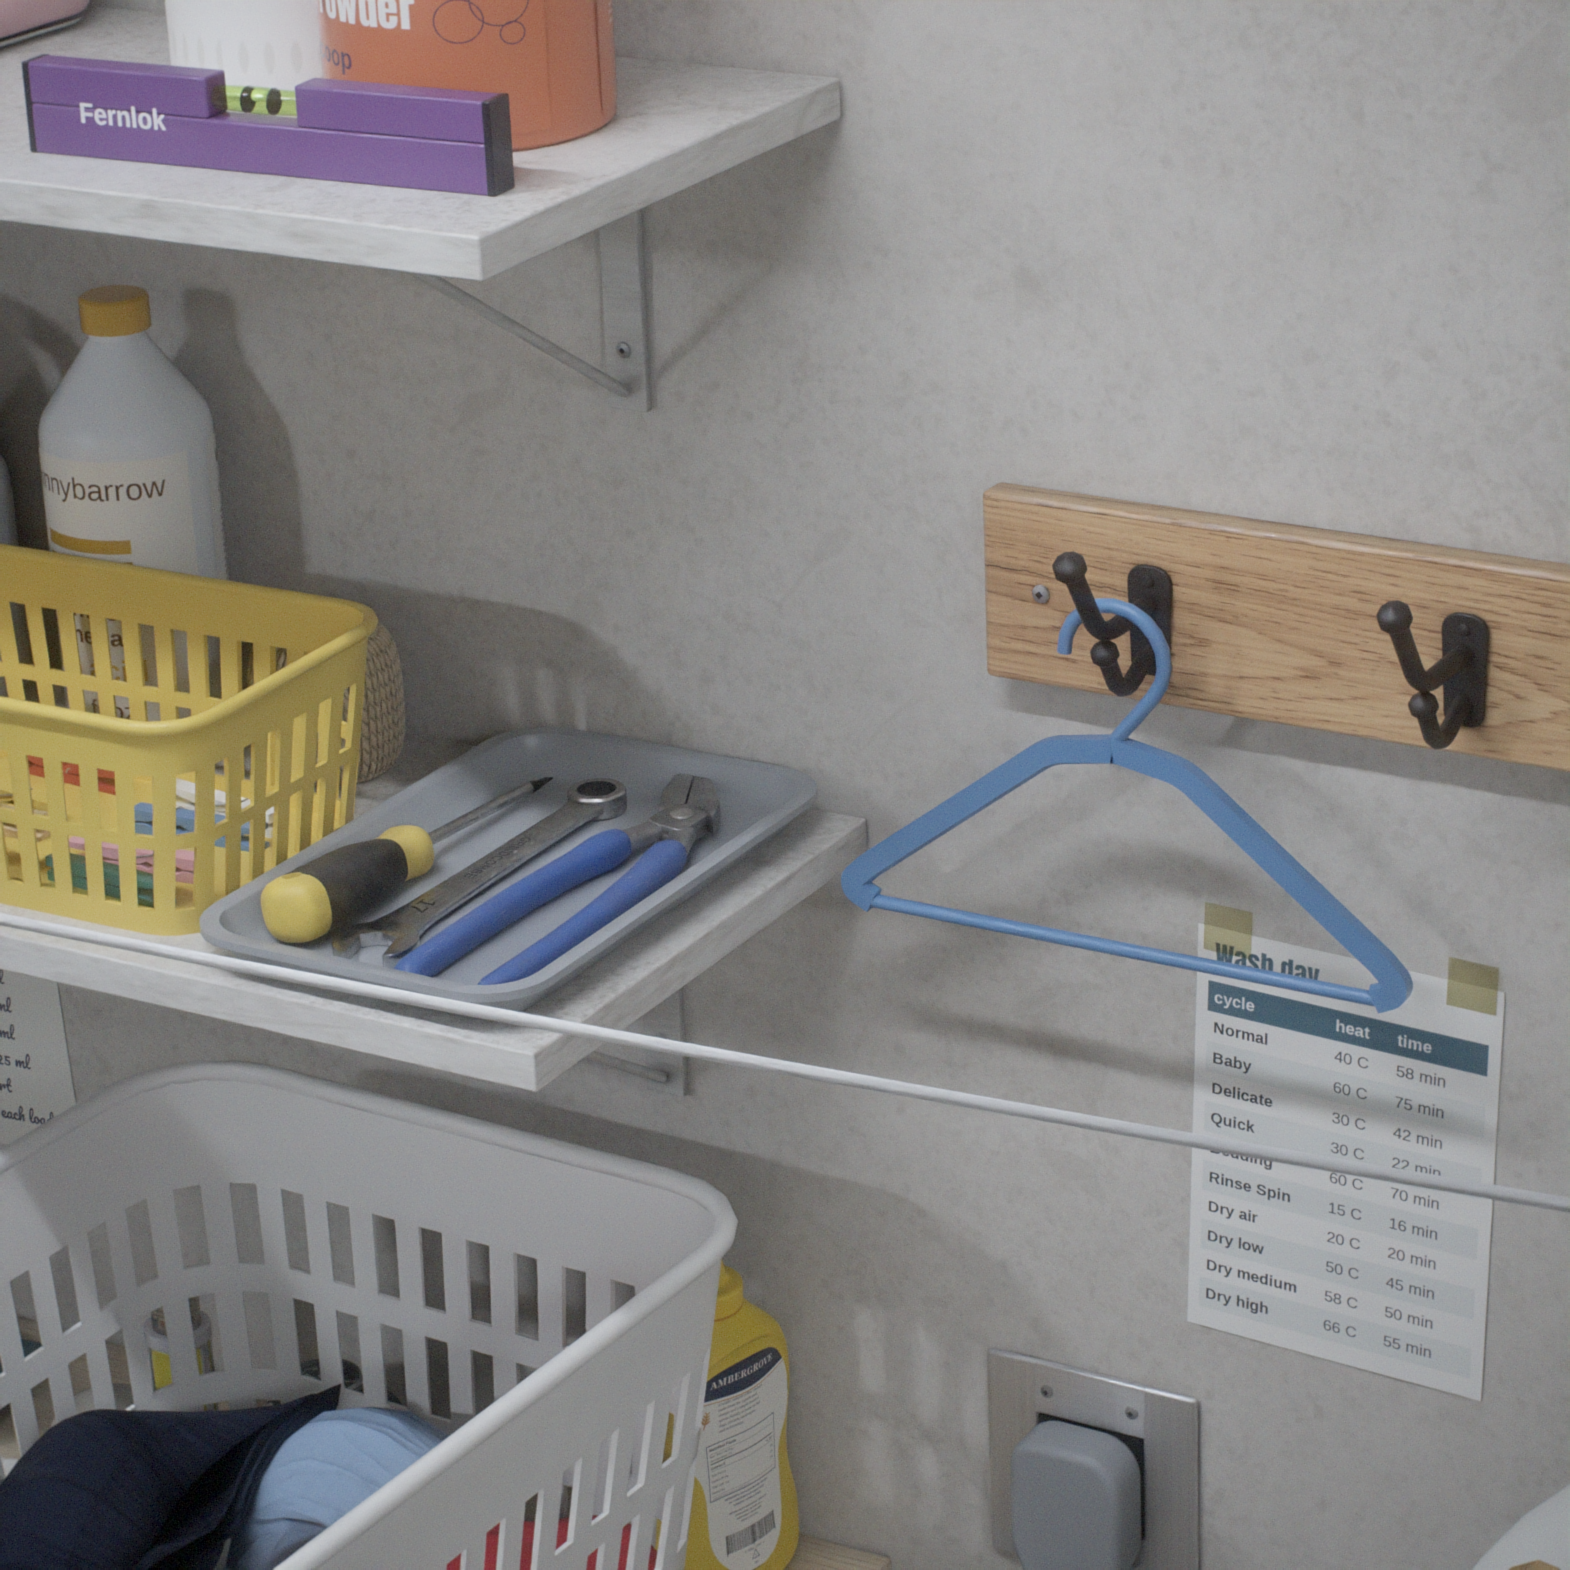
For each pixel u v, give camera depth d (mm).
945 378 2058
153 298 2282
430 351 2203
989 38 1986
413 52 1906
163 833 2039
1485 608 1936
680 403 2138
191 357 2282
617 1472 2084
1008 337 2033
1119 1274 2183
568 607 2214
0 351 2347
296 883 2026
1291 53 1914
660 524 2168
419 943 2027
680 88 2021
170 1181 2312
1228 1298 2153
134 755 2021
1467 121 1884
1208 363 1986
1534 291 1895
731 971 2241
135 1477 2180
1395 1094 2065
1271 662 1999
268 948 1995
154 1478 2191
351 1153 2279
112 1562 2123
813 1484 2330
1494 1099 2039
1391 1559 2159
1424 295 1921
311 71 2025
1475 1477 2117
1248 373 1977
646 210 2110
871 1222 2250
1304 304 1952
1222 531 1989
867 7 2012
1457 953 2025
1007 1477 2256
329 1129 2283
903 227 2041
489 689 2258
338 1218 2438
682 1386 2121
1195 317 1981
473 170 1857
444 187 1866
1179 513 2006
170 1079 2300
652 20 2072
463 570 2240
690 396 2134
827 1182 2256
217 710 2021
